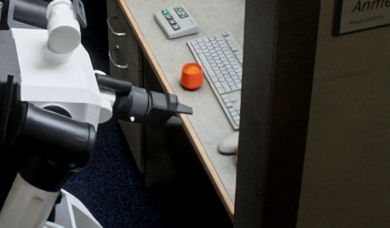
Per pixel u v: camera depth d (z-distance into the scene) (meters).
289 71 1.541
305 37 1.509
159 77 2.735
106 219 3.292
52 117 1.730
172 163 3.359
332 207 1.768
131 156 3.562
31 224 1.767
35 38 1.979
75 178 3.488
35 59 1.911
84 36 4.283
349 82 1.599
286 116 1.595
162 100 2.279
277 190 1.692
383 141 1.698
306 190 1.726
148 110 2.270
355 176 1.734
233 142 2.403
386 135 1.691
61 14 1.855
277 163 1.653
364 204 1.784
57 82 1.851
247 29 1.633
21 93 1.821
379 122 1.668
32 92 1.826
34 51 1.936
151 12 3.018
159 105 2.265
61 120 1.734
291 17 1.481
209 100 2.608
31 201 1.751
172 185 3.405
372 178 1.748
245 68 1.680
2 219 1.785
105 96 2.217
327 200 1.754
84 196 3.401
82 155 1.730
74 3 1.885
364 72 1.593
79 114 1.850
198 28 2.916
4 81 1.829
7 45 1.941
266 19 1.530
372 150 1.705
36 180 1.740
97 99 1.882
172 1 3.063
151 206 3.324
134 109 2.245
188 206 3.306
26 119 1.701
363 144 1.691
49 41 1.839
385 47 1.572
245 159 1.769
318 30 1.522
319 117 1.630
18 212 1.761
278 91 1.560
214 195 3.339
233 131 2.486
